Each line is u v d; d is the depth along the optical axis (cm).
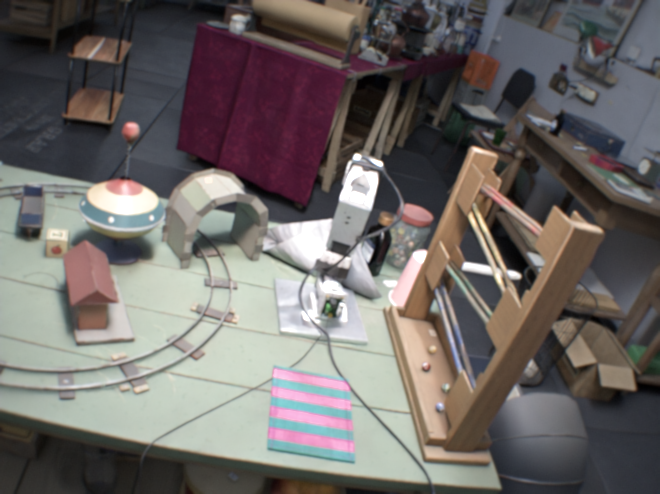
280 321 97.1
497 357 70.8
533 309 66.2
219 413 76.7
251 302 101.6
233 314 96.9
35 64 390.6
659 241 237.3
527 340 68.8
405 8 329.4
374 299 113.6
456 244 99.9
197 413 75.5
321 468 73.0
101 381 75.3
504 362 70.5
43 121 300.6
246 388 82.4
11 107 307.1
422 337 103.8
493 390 73.2
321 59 247.2
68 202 114.0
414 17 327.5
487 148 315.7
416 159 417.8
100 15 611.7
